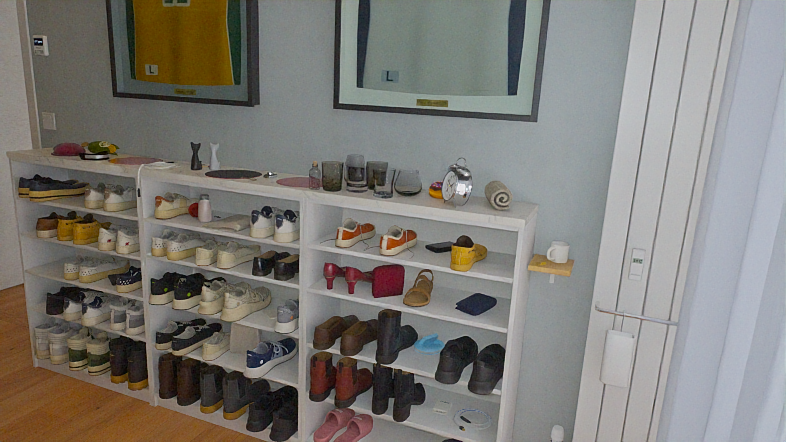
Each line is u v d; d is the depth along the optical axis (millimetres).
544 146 1874
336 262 2226
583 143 1825
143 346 2522
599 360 1831
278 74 2214
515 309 1745
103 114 2622
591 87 1781
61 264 2735
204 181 2103
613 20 1718
